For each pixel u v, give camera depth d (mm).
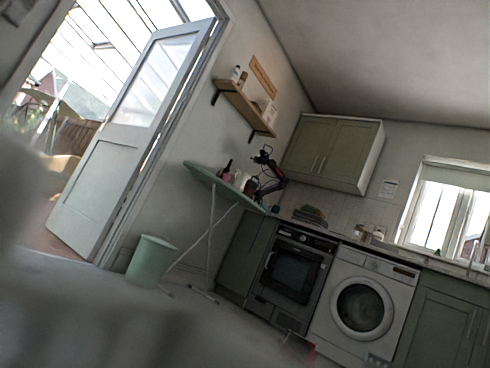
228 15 2442
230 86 2412
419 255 2829
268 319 2670
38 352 143
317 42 2827
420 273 2298
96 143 2765
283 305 2655
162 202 2362
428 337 2108
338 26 2561
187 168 2299
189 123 2393
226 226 3038
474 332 1996
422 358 2080
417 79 2741
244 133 2930
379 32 2446
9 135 150
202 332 199
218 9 2405
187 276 2741
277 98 3220
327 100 3611
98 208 2327
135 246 2267
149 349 198
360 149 3146
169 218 2451
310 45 2899
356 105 3474
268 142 3273
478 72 2394
